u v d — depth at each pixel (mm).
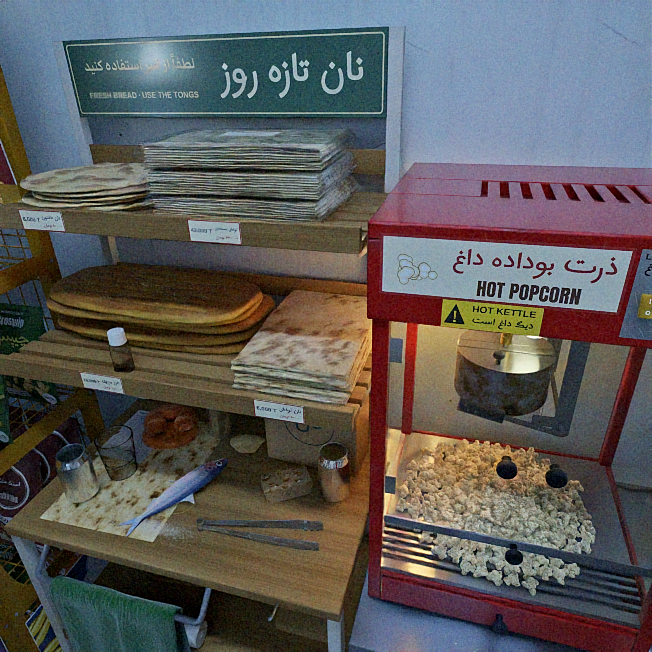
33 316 1145
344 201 897
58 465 1016
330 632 874
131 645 971
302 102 921
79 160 1169
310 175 735
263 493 1075
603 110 844
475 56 860
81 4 1006
